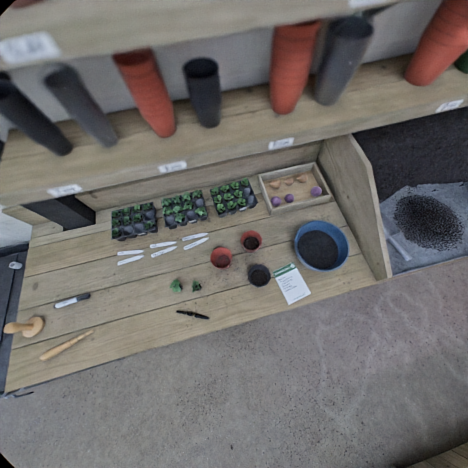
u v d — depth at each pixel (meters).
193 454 1.319
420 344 1.531
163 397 1.436
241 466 1.293
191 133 0.615
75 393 1.458
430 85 0.676
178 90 0.656
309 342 1.549
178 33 0.337
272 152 0.970
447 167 1.007
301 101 0.662
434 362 1.486
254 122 0.628
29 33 0.298
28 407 1.435
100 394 1.452
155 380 1.475
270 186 1.043
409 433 1.340
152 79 0.465
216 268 0.891
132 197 0.989
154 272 0.889
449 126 0.982
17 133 0.627
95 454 1.332
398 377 1.455
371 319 1.602
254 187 1.051
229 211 0.944
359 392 1.425
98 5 0.325
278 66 0.516
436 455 1.296
